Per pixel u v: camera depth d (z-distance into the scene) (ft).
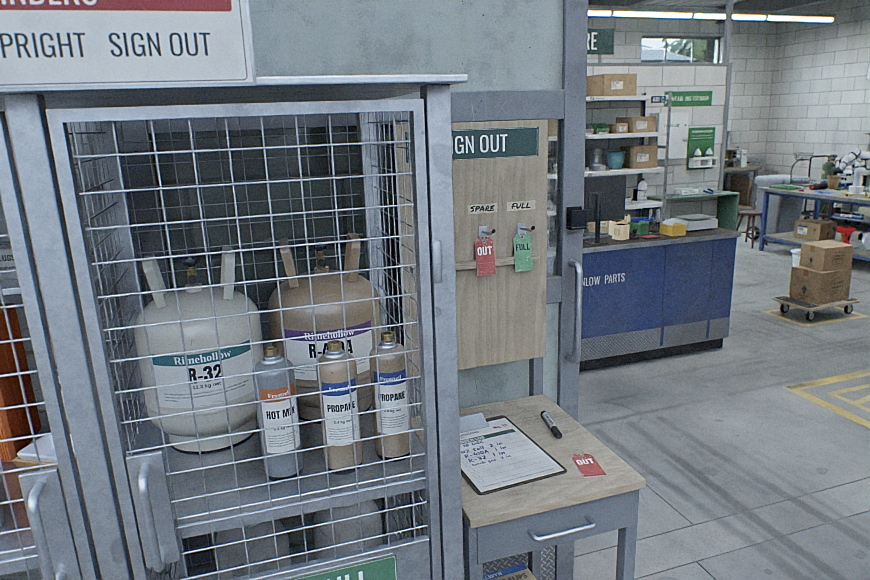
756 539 8.559
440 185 3.336
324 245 4.389
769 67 35.469
